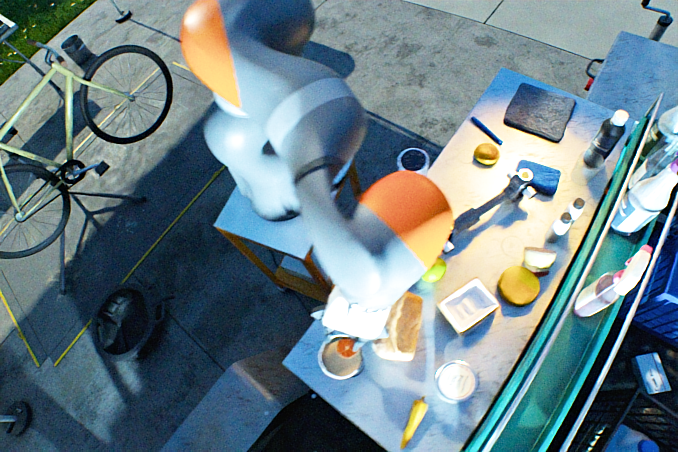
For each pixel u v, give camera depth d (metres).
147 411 1.850
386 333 0.647
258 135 0.923
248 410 1.121
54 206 2.735
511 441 0.715
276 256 2.101
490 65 2.393
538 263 0.843
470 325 0.833
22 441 1.910
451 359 0.854
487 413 1.094
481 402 0.795
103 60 2.073
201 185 2.452
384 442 0.804
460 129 1.136
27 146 3.248
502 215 0.983
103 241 2.442
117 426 1.843
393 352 0.819
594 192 0.948
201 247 2.239
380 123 2.362
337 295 0.587
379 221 0.426
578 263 0.809
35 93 1.851
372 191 0.453
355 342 0.694
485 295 0.862
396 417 0.823
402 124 2.321
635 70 1.142
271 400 1.132
